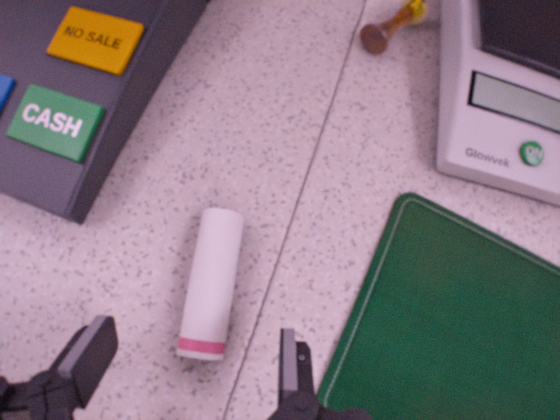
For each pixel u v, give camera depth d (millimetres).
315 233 228
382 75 276
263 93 259
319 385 198
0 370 183
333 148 249
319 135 253
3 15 214
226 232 198
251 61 268
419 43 292
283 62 271
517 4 253
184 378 193
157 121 244
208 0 278
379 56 282
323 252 224
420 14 284
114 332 160
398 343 207
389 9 302
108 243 214
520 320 218
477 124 234
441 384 201
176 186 230
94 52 206
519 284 226
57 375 120
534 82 237
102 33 208
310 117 256
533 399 201
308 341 206
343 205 236
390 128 259
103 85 207
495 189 251
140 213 222
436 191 246
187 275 212
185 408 188
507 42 236
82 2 216
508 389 202
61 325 195
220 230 197
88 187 206
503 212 246
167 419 185
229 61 267
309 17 289
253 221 227
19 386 118
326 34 285
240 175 236
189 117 247
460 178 251
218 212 200
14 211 214
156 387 190
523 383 204
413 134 260
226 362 198
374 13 299
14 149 200
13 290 198
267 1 292
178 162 235
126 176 229
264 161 241
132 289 206
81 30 208
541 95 236
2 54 209
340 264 223
